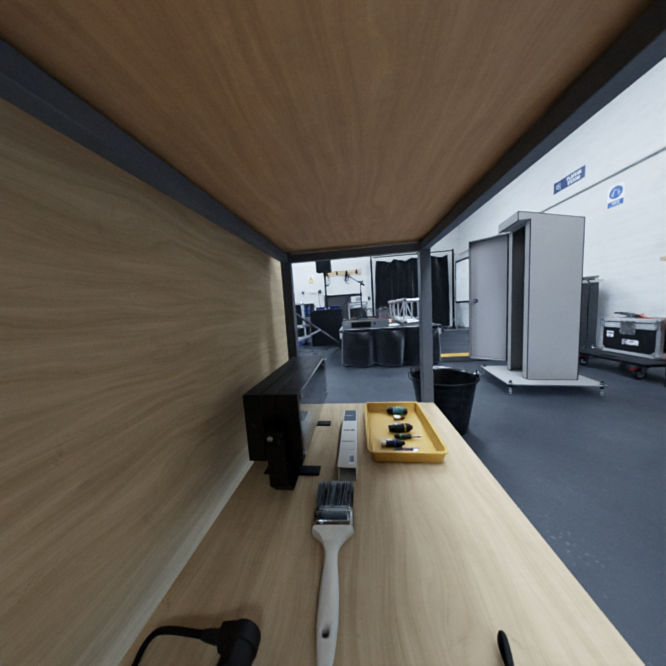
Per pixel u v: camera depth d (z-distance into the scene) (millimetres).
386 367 2237
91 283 299
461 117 293
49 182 263
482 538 373
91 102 242
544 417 1132
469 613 285
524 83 252
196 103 251
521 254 1607
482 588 308
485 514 414
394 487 489
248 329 719
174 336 429
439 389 978
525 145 319
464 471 522
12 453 224
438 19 190
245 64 215
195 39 193
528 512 640
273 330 930
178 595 323
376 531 396
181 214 463
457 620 279
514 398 1367
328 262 3757
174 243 441
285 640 272
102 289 312
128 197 355
